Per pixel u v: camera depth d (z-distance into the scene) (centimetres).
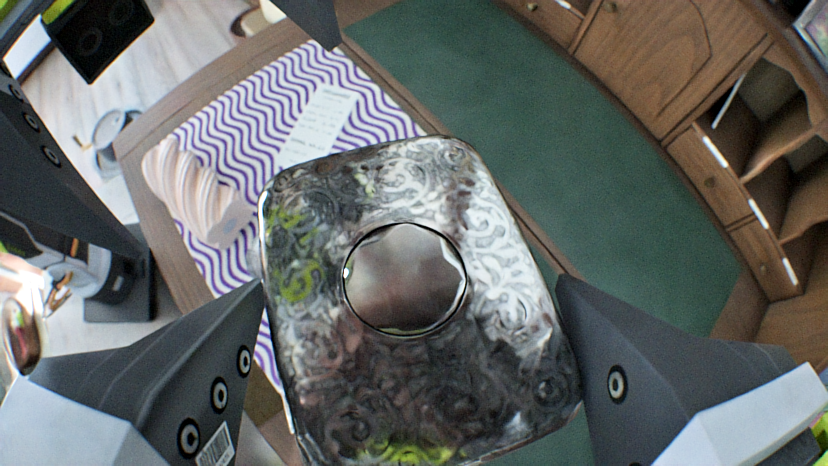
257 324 9.2
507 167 45.1
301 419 7.2
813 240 37.1
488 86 48.8
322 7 8.4
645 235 43.7
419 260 8.9
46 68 142.8
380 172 10.4
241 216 38.0
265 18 92.1
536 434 7.2
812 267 35.1
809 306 31.1
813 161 35.5
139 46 145.4
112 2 9.0
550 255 42.0
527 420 7.4
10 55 109.4
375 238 9.2
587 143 47.2
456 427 7.2
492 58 50.6
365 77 47.9
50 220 5.2
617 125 48.7
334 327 8.1
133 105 122.4
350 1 53.2
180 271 38.7
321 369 7.7
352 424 7.1
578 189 44.9
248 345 8.5
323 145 44.3
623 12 38.6
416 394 7.5
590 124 48.3
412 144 11.1
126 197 45.8
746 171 37.5
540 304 8.7
